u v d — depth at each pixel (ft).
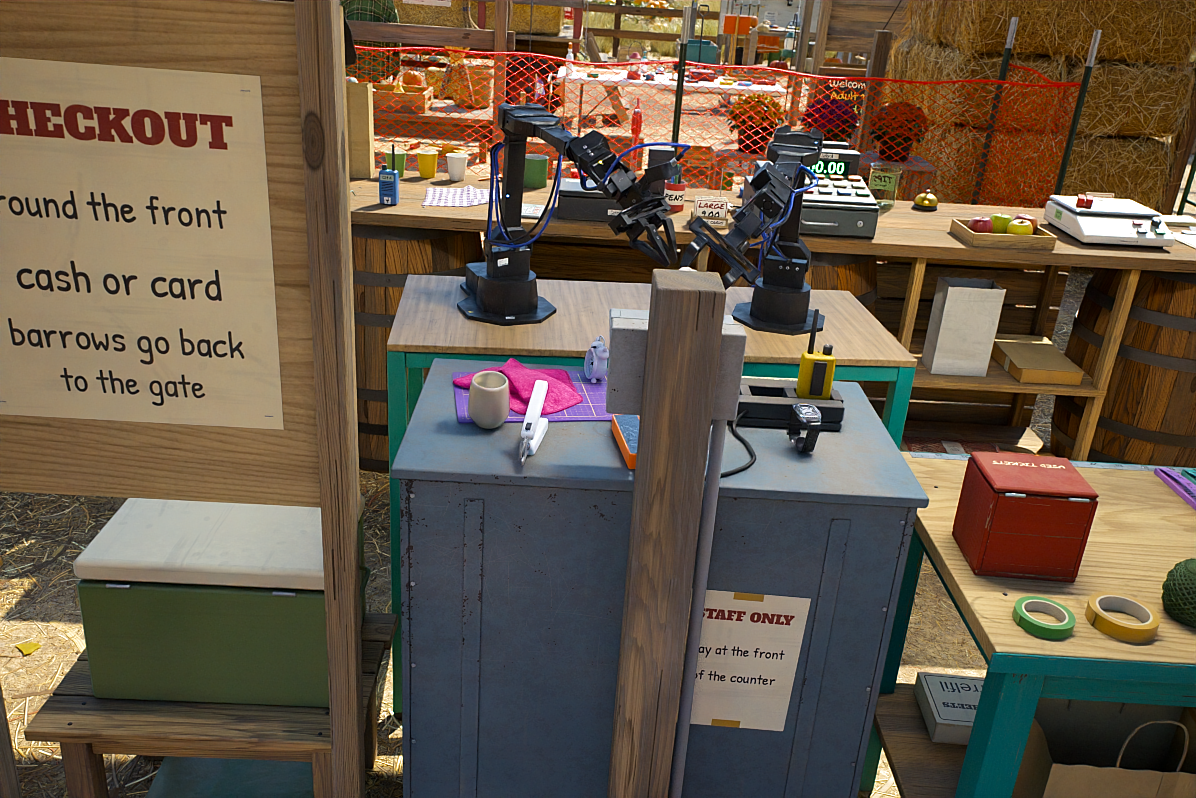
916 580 6.902
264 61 4.350
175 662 6.202
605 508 5.270
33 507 10.555
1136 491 6.518
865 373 7.113
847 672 5.670
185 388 4.940
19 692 8.071
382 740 7.800
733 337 4.707
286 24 4.291
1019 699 5.123
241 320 4.803
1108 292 11.466
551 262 12.459
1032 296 12.610
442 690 5.731
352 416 4.941
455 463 5.234
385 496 11.172
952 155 20.139
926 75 20.846
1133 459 11.551
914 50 21.093
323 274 4.562
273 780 7.081
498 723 5.821
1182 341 10.939
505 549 5.369
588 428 5.712
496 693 5.738
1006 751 5.252
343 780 5.710
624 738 5.255
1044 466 5.532
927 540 5.881
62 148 4.496
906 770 6.590
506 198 7.148
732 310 7.861
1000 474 5.411
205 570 5.959
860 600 5.484
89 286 4.742
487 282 7.315
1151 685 5.131
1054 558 5.427
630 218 5.846
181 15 4.281
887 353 7.189
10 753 5.775
